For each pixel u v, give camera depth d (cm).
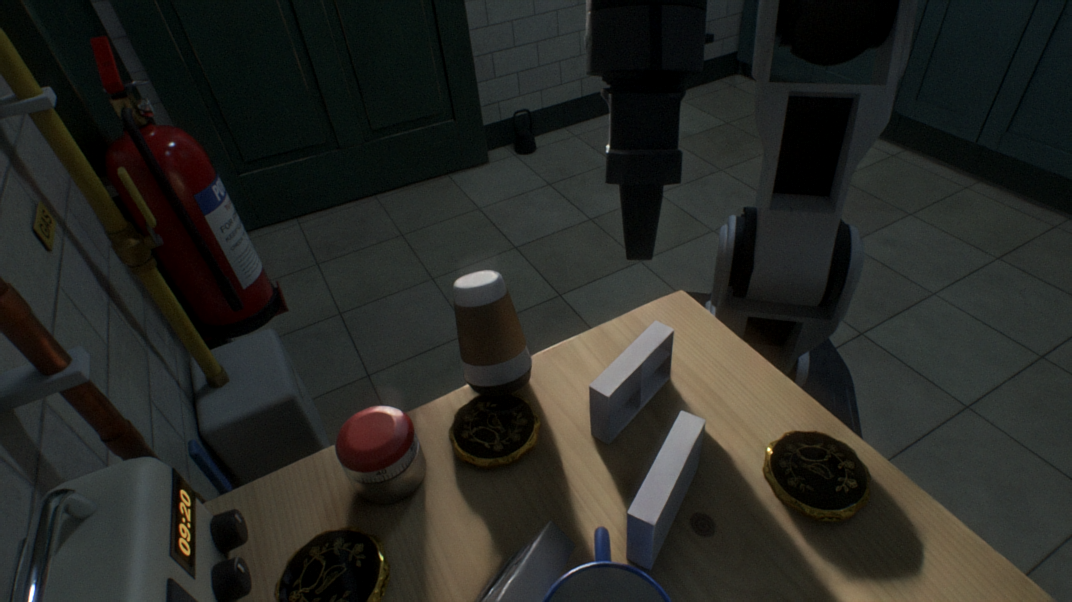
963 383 148.0
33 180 72.2
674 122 42.7
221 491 61.1
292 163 213.3
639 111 42.5
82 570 32.2
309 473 51.8
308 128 209.4
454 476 50.7
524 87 249.2
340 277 196.4
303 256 206.7
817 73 251.4
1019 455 132.1
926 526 44.9
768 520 46.0
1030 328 160.5
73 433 55.9
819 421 52.6
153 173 90.2
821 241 82.5
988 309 166.9
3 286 42.0
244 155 205.0
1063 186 194.4
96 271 80.2
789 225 82.5
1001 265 180.6
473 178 240.5
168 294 87.5
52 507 31.5
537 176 238.6
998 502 124.3
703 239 199.8
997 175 210.7
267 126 203.0
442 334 172.9
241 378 101.0
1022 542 117.8
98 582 31.6
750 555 44.1
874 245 191.7
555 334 170.0
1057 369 149.5
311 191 222.3
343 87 206.4
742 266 86.4
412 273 195.6
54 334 60.6
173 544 35.4
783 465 48.0
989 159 211.0
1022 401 142.9
